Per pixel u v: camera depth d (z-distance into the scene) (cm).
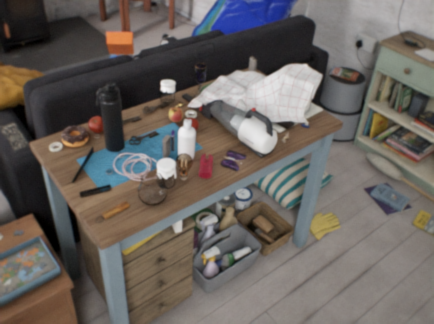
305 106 190.1
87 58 382.8
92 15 469.1
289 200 252.2
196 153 168.6
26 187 187.9
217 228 230.9
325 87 308.5
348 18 317.3
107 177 155.0
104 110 155.3
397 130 293.4
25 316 152.4
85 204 144.3
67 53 388.1
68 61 376.6
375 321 203.5
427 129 265.8
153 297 184.0
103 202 145.7
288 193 254.2
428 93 254.2
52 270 156.5
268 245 222.2
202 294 209.6
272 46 247.6
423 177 275.0
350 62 328.4
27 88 191.9
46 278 156.4
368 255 233.8
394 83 290.0
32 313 153.8
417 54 253.1
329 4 326.4
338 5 320.4
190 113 190.1
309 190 212.9
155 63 207.6
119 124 160.0
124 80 197.3
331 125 188.8
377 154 290.9
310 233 243.7
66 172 156.0
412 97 293.8
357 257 232.3
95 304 202.4
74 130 170.0
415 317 206.3
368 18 304.4
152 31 445.2
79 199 145.9
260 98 196.1
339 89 298.5
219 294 210.2
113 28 445.7
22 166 182.4
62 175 154.7
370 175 285.9
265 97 195.2
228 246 221.6
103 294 196.7
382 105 289.1
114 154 165.1
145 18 470.7
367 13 303.8
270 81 193.5
